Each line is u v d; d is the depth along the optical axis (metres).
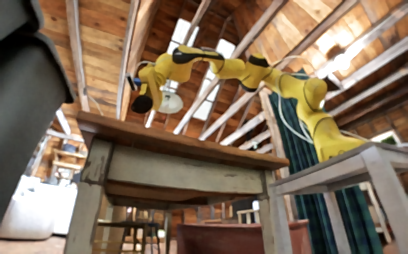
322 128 0.552
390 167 0.259
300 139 1.479
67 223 2.270
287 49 1.790
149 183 0.478
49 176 2.839
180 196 0.820
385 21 1.260
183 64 0.654
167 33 3.722
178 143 0.483
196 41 3.886
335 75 2.060
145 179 0.478
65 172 2.973
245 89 0.850
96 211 0.356
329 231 0.999
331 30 1.501
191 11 3.656
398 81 2.052
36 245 1.450
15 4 0.212
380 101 2.362
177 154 0.558
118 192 0.784
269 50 2.098
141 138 0.453
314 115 0.639
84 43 1.625
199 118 4.955
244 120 5.498
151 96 0.636
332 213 0.612
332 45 1.658
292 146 1.529
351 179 0.565
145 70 0.555
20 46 0.283
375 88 2.080
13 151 0.280
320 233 1.092
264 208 0.652
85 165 0.392
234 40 4.284
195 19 1.374
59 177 2.864
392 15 1.202
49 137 3.089
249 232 0.842
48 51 0.339
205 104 4.873
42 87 0.343
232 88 4.879
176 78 0.722
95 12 1.347
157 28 3.603
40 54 0.316
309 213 1.196
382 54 1.653
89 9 1.314
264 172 0.716
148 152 0.524
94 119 0.386
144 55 3.776
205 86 4.643
